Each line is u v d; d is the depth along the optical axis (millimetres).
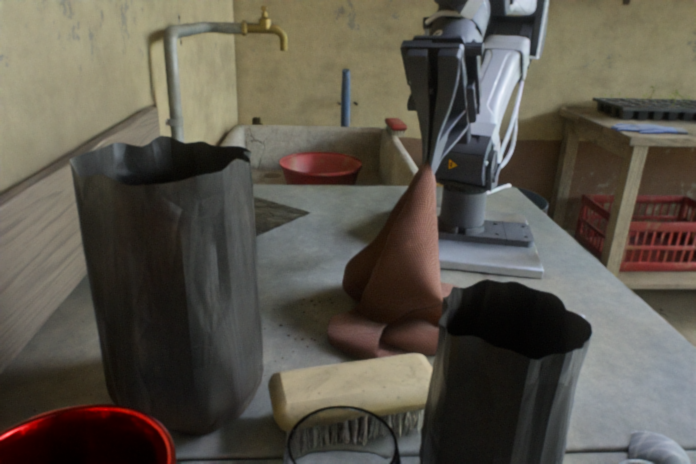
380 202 959
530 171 2384
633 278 2026
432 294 530
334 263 724
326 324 584
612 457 420
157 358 396
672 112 2037
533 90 2254
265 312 603
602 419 460
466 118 580
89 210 367
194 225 361
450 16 579
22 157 577
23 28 578
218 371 405
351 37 2135
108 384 439
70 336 549
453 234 771
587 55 2214
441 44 520
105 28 805
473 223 768
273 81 2180
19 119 571
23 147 579
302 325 581
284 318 593
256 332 434
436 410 323
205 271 375
